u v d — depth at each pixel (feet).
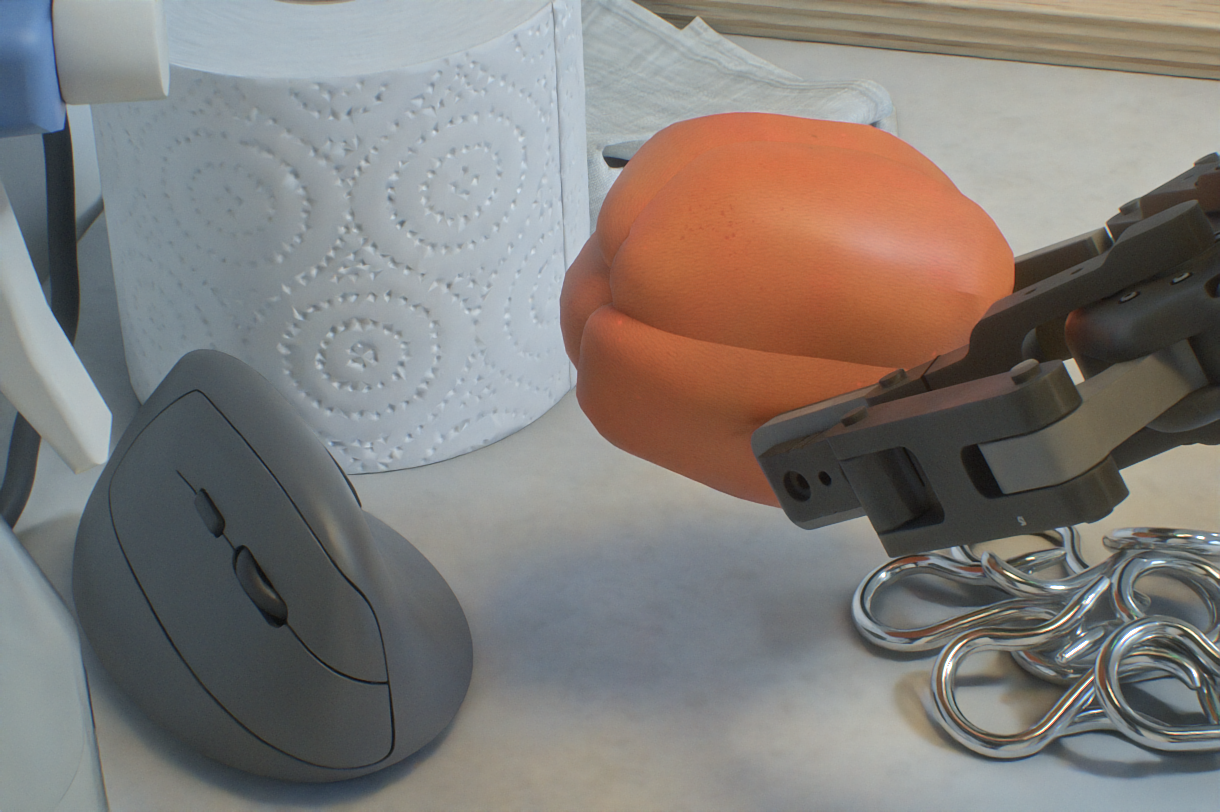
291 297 2.254
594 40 2.919
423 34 2.205
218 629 2.004
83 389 1.465
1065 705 2.037
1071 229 2.620
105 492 2.149
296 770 2.001
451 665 2.073
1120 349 1.637
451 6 2.242
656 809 2.008
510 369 2.348
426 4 2.247
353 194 2.206
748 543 2.253
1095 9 2.839
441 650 2.071
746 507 2.291
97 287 2.589
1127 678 2.094
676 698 2.104
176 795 2.035
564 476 2.333
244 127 2.181
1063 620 2.072
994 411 1.601
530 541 2.263
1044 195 2.670
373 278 2.247
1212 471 2.312
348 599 1.943
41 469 2.362
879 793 2.015
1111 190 2.674
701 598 2.199
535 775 2.041
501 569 2.235
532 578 2.225
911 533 1.709
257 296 2.260
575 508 2.297
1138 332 1.628
